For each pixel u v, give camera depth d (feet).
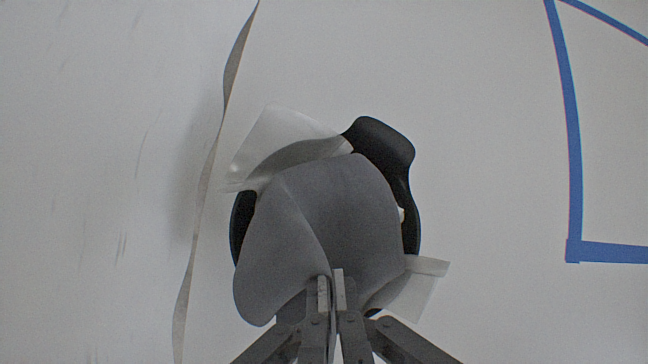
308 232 0.691
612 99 1.248
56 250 0.463
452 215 1.156
